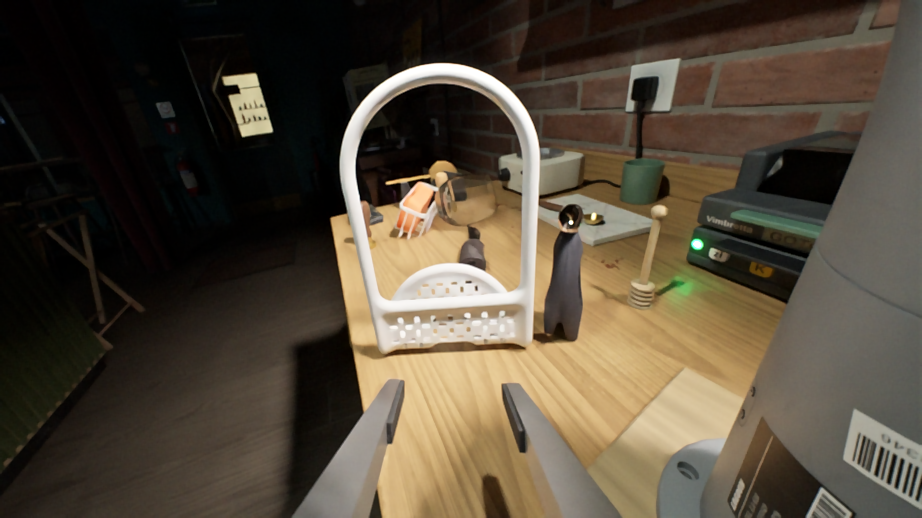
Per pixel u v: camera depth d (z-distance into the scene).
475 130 1.205
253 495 0.985
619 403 0.223
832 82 0.362
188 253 3.034
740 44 0.429
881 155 0.074
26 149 3.106
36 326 1.317
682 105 0.514
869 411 0.076
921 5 0.066
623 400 0.225
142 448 1.187
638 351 0.262
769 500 0.103
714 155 0.489
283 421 1.212
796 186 0.346
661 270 0.359
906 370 0.069
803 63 0.379
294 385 1.367
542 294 0.348
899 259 0.069
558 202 0.568
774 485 0.101
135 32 2.948
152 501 1.010
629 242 0.426
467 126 1.258
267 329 1.760
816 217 0.258
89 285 2.652
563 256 0.246
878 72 0.332
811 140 0.327
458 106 1.290
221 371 1.506
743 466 0.115
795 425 0.094
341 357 1.483
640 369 0.246
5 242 1.284
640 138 0.592
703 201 0.330
